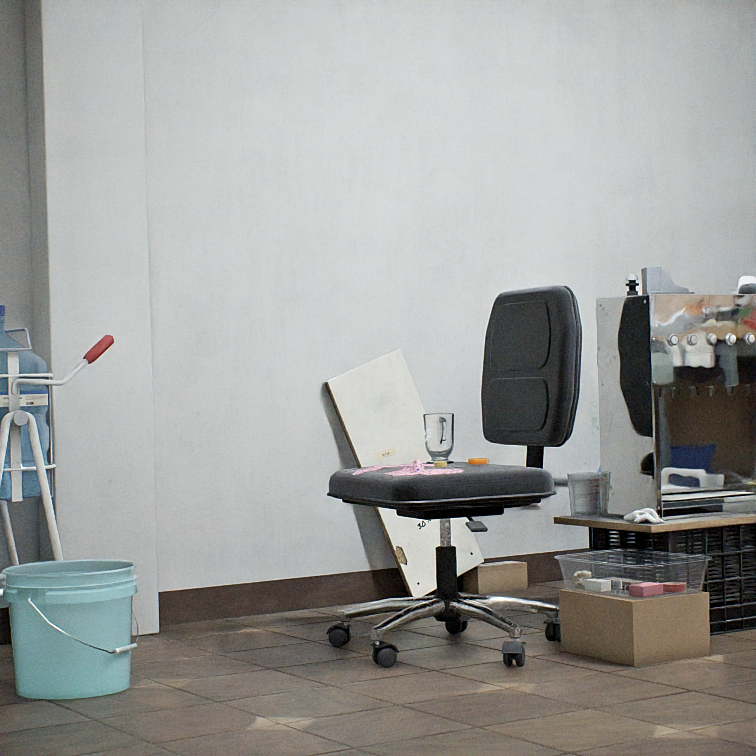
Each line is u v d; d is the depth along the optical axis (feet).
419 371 17.205
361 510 16.791
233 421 16.019
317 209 16.572
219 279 15.964
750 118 19.862
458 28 17.552
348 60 16.801
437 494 12.831
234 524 16.005
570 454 18.274
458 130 17.528
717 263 19.527
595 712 11.042
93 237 14.812
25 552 14.861
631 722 10.690
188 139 15.811
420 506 12.832
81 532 14.701
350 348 16.754
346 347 16.728
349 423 16.554
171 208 15.701
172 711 11.481
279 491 16.281
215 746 10.333
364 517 16.809
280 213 16.342
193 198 15.829
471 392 17.560
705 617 13.080
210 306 15.907
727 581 15.287
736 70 19.751
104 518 14.822
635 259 18.837
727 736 10.201
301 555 16.403
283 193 16.364
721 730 10.376
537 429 13.654
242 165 16.122
